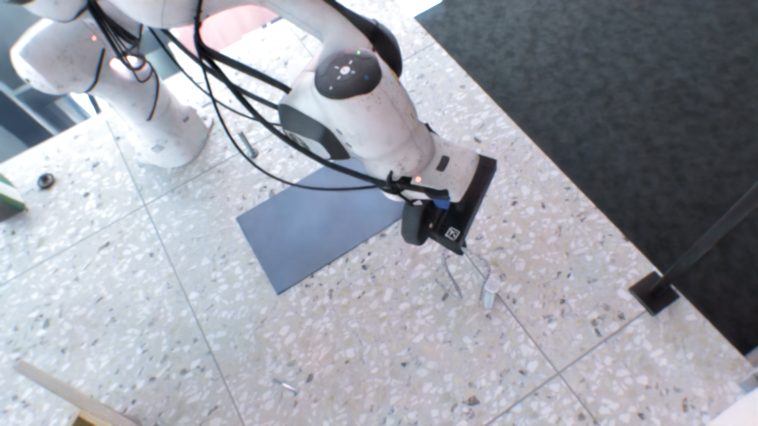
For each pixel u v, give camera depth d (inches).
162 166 47.20
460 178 23.57
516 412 34.99
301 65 51.14
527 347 36.81
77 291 42.60
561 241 40.09
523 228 40.90
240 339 39.30
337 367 37.59
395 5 53.51
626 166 79.09
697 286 69.94
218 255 42.70
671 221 74.41
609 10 93.44
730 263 70.87
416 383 36.51
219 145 47.80
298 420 36.25
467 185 23.83
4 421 38.47
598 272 38.69
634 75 86.49
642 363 35.55
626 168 78.94
